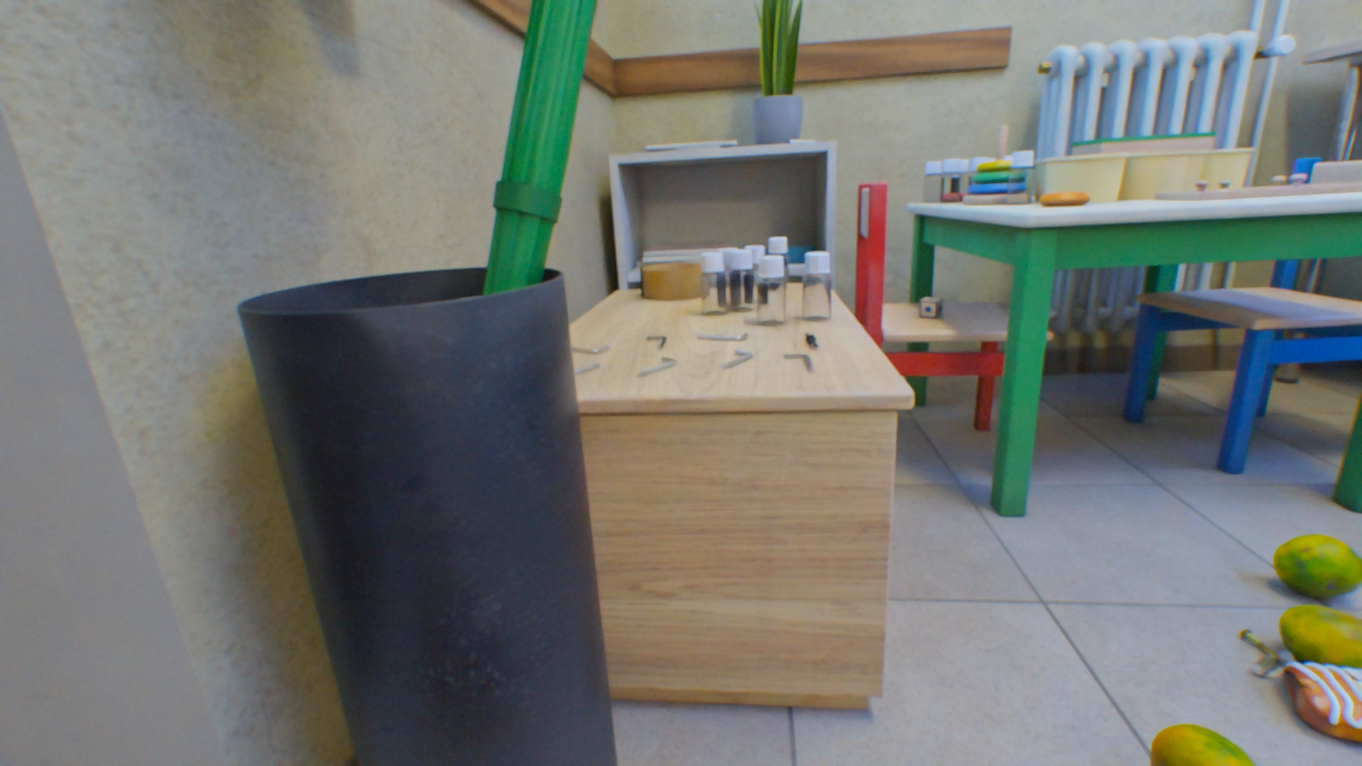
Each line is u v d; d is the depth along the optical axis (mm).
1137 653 697
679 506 578
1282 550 776
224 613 412
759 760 592
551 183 440
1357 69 1313
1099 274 1462
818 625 600
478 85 812
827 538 571
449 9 738
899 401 518
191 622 388
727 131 1595
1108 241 868
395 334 327
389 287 495
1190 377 1593
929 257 1390
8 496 364
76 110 328
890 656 713
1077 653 704
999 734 606
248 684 430
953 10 1464
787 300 959
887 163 1577
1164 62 1354
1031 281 879
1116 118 1368
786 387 542
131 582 374
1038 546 907
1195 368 1635
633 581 608
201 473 397
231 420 420
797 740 611
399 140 627
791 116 1389
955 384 1641
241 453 428
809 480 556
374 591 369
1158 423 1319
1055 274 1552
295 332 326
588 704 469
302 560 483
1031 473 1130
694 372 603
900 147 1563
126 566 371
